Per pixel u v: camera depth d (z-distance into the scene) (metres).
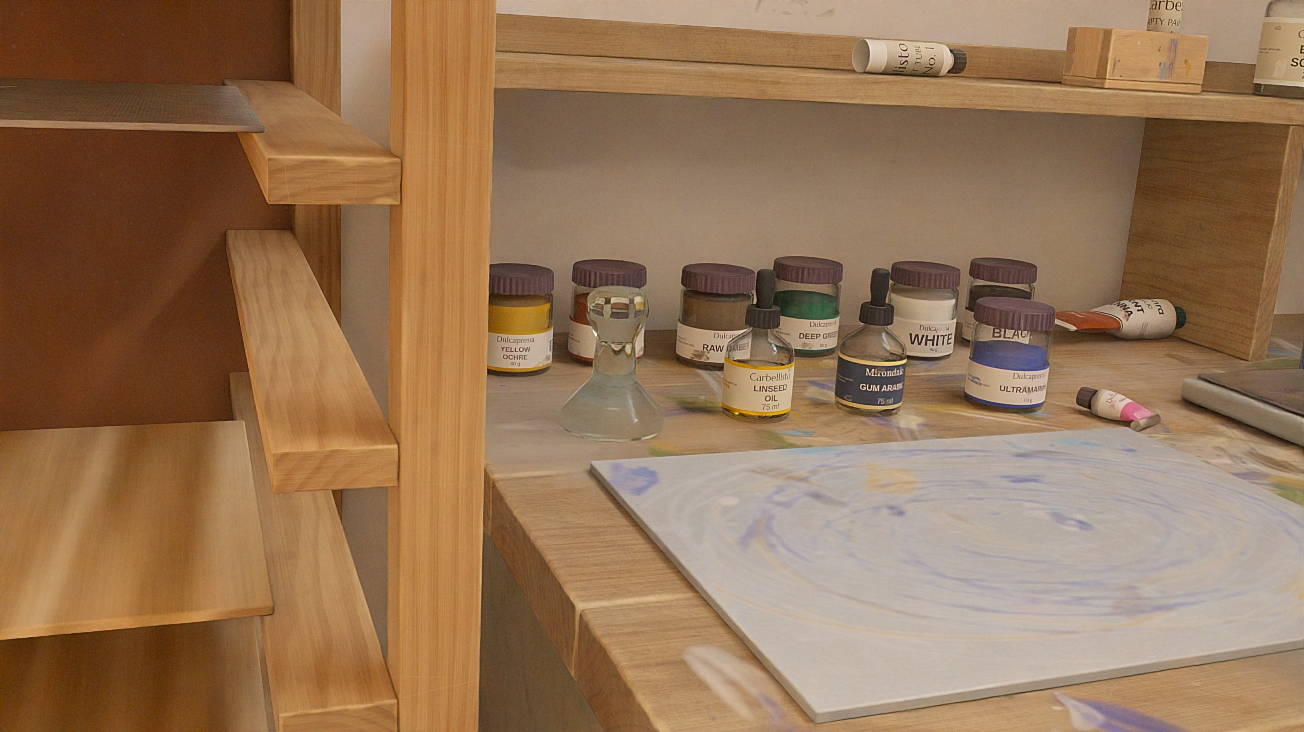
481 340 0.511
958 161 1.233
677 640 0.556
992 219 1.264
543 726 0.729
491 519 0.747
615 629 0.563
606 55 1.048
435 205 0.491
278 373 0.603
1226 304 1.174
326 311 0.734
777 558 0.636
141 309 0.976
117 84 0.774
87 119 0.535
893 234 1.229
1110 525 0.708
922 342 1.072
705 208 1.154
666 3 1.092
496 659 0.839
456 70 0.481
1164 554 0.671
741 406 0.874
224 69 0.953
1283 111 1.077
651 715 0.496
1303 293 1.436
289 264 0.863
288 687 0.546
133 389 0.989
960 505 0.726
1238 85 1.282
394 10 0.491
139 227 0.961
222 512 0.715
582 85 0.861
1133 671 0.547
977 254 1.268
